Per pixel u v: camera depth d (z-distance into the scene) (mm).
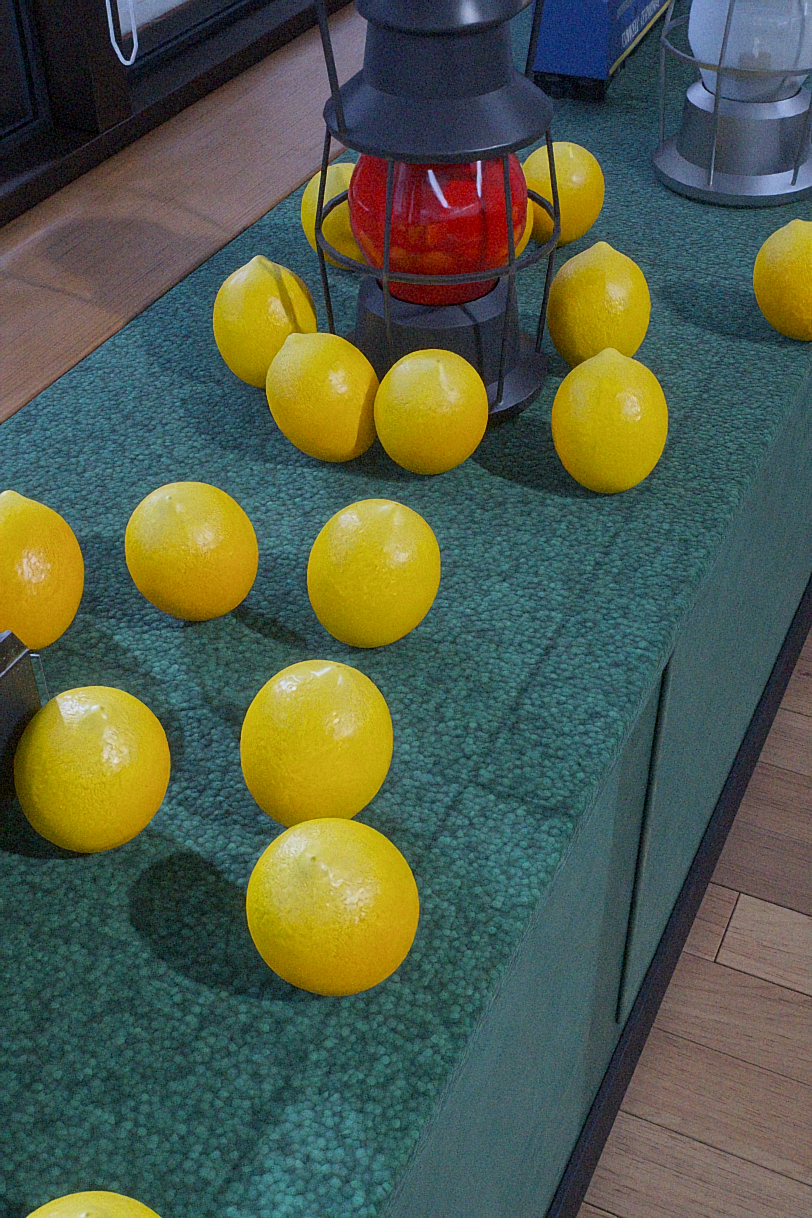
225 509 666
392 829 602
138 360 903
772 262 869
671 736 876
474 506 778
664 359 894
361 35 1364
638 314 844
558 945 719
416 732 646
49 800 550
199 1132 497
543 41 1183
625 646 688
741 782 1333
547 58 1190
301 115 1212
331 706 558
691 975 1234
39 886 581
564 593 720
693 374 880
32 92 1137
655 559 740
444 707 658
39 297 969
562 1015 786
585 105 1220
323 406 766
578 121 1193
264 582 730
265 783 567
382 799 615
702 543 750
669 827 978
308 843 501
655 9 1277
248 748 571
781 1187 1087
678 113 1203
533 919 575
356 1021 531
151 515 660
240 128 1192
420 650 688
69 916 570
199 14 1359
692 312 940
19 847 597
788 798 1389
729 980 1230
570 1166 1006
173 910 571
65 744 546
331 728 556
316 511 776
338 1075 514
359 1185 482
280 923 494
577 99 1207
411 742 641
